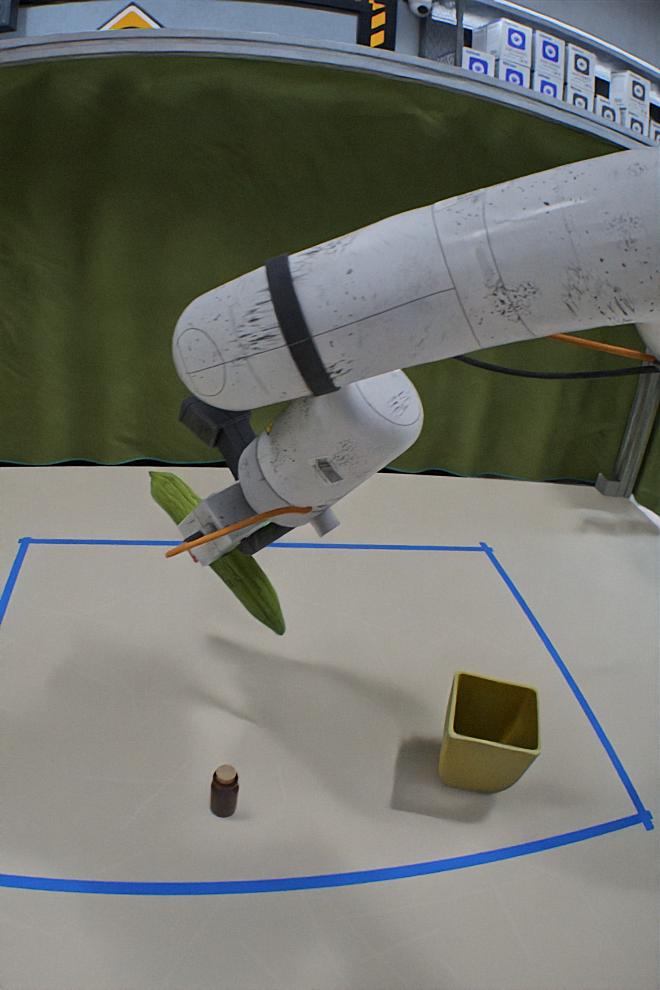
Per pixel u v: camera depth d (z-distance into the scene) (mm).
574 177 210
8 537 855
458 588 813
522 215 231
